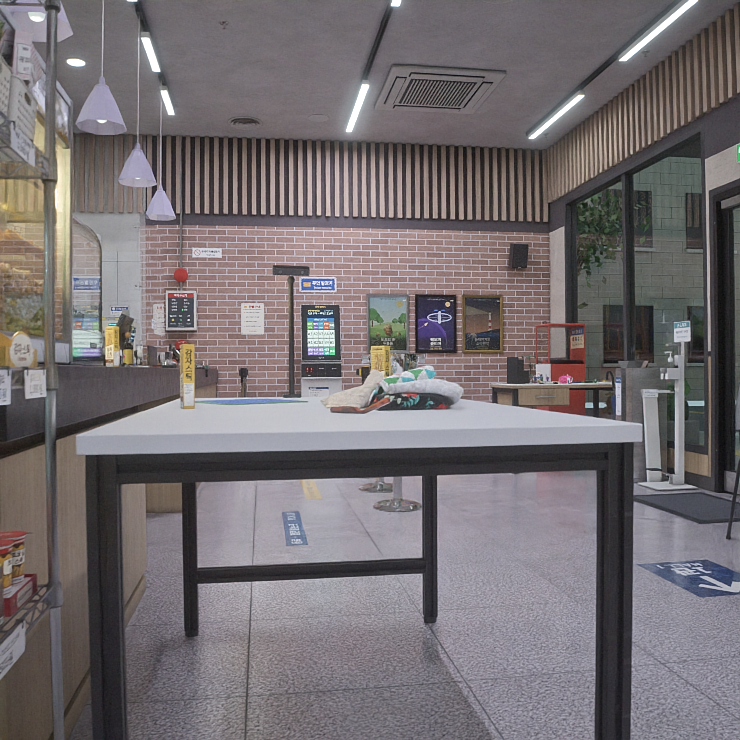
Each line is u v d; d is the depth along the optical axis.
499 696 1.929
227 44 5.286
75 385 1.748
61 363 1.852
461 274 7.832
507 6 4.744
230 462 1.086
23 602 1.142
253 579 2.413
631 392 5.548
